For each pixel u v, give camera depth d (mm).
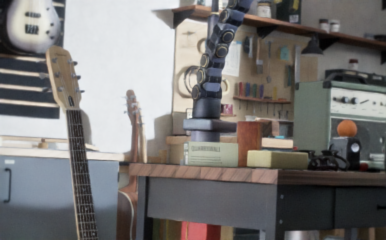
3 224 3957
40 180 4084
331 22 6062
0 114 4597
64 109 2258
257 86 5786
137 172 2619
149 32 5249
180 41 5378
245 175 2281
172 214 2536
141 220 2624
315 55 5658
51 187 4122
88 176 2247
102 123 5034
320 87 2952
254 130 2733
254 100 5717
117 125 5100
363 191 2446
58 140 4374
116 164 4360
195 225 3115
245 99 5666
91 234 2206
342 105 2979
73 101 2281
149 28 5249
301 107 3024
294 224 2272
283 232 2237
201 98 3135
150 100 5252
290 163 2329
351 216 2413
